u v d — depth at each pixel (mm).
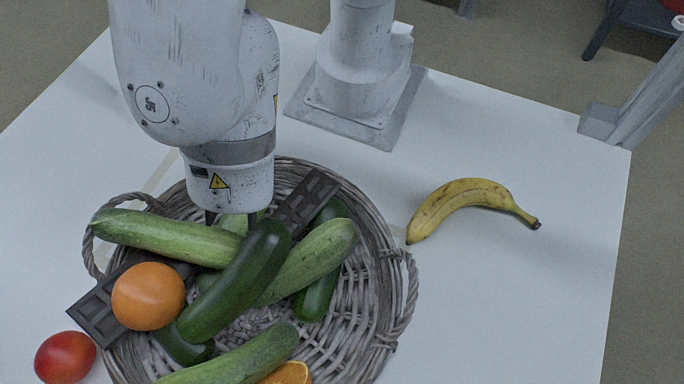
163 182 610
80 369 462
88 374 490
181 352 449
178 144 284
